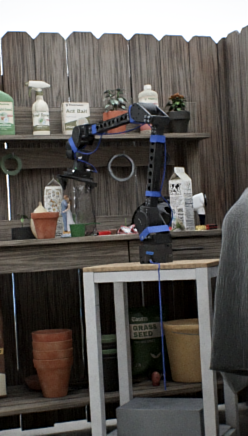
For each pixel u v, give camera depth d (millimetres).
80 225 3228
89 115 3683
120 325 3186
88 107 3683
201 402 2982
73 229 3230
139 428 2928
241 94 3943
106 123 3201
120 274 2883
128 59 3908
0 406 3167
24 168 3662
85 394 3315
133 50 3917
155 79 3950
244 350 2484
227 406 3045
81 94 3823
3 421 3657
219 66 4066
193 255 3356
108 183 3856
